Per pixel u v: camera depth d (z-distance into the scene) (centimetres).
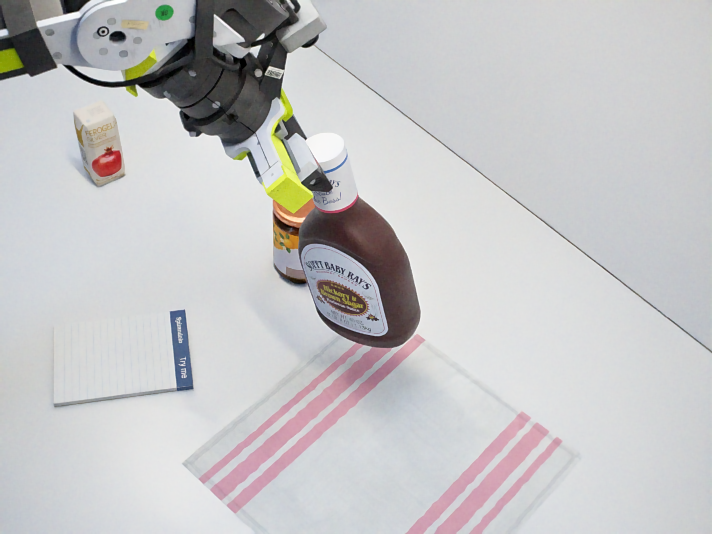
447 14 119.7
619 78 103.4
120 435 102.2
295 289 116.0
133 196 124.5
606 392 108.6
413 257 120.1
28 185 124.9
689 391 109.2
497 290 117.3
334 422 104.4
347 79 141.5
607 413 106.8
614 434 105.1
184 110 74.9
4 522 95.3
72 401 103.8
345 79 141.5
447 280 118.0
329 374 108.3
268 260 118.7
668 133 101.9
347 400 106.2
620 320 115.2
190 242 119.9
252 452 101.6
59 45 65.6
